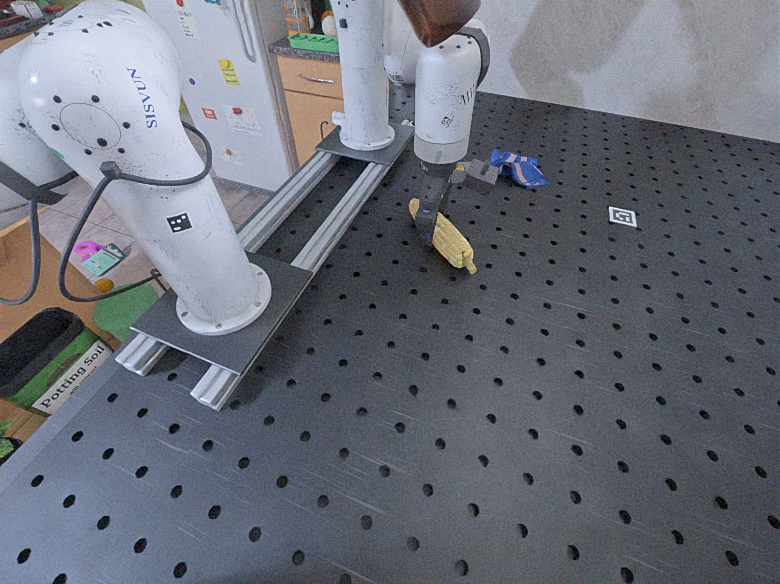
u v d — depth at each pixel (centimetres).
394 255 57.9
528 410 41.2
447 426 39.9
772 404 41.8
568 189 70.7
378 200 67.6
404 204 66.9
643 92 88.6
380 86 65.2
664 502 35.1
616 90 90.5
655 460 37.7
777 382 43.7
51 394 86.2
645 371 44.6
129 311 91.2
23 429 88.9
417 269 55.9
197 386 39.6
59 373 86.8
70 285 110.8
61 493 35.0
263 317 45.2
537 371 44.5
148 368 43.5
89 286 116.6
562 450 38.3
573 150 81.0
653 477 36.6
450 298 52.1
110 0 28.2
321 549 32.4
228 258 38.4
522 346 46.9
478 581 31.0
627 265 56.9
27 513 33.8
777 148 83.5
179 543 32.6
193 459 37.4
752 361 45.6
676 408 41.4
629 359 45.7
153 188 28.4
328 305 51.0
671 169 76.3
